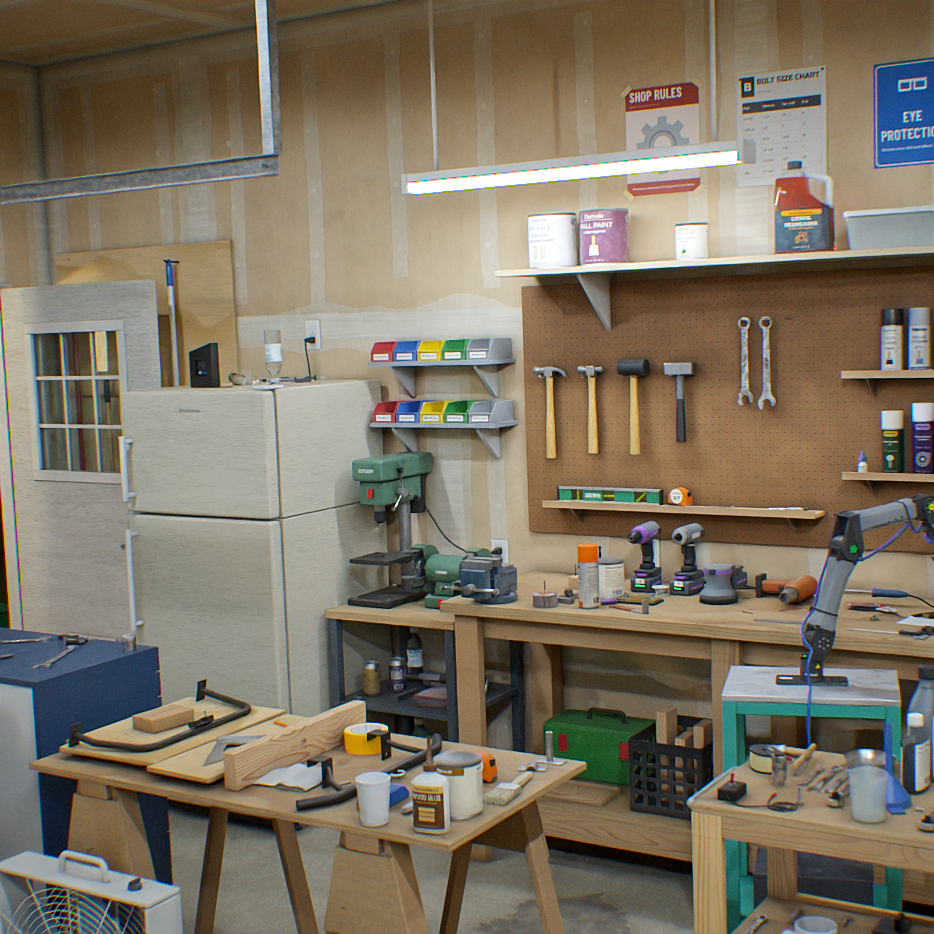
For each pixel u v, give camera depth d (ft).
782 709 12.276
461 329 17.698
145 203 20.257
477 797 10.313
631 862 15.832
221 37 19.207
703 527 16.192
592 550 15.021
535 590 16.212
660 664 16.745
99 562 20.025
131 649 13.520
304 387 16.959
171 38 19.397
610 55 16.250
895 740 12.054
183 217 19.908
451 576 16.895
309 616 17.145
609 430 16.688
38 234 21.186
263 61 12.571
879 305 14.876
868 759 10.123
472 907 14.774
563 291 16.811
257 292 19.352
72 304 19.768
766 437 15.682
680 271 16.083
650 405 16.377
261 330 19.386
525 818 11.591
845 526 12.726
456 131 17.430
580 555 15.057
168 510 17.330
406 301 18.086
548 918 11.571
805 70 15.088
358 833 10.201
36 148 21.115
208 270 19.693
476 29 17.131
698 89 15.737
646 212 16.224
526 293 17.076
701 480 16.143
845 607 14.674
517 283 17.209
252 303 19.419
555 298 16.877
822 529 15.459
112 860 11.611
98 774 11.635
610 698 17.147
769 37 15.259
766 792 9.616
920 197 14.610
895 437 14.672
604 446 16.745
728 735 12.416
